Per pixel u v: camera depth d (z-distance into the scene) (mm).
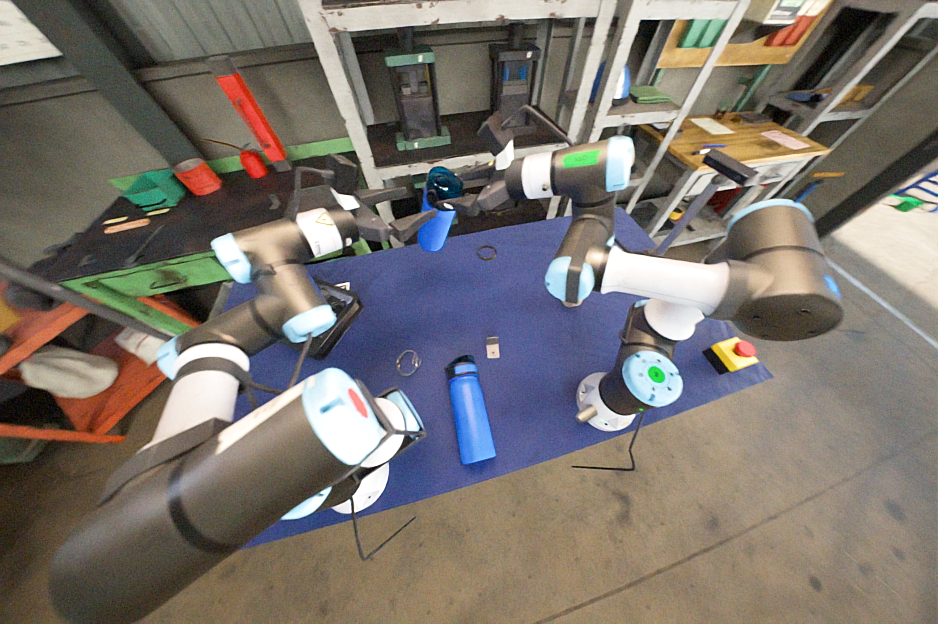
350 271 787
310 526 439
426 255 820
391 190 448
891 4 970
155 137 938
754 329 237
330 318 320
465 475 485
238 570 920
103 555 112
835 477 1057
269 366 613
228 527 131
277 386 585
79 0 718
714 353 587
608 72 881
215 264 889
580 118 911
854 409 1218
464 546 970
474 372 539
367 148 817
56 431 959
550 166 329
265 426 148
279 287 290
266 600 874
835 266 1777
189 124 1014
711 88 1469
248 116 895
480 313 694
